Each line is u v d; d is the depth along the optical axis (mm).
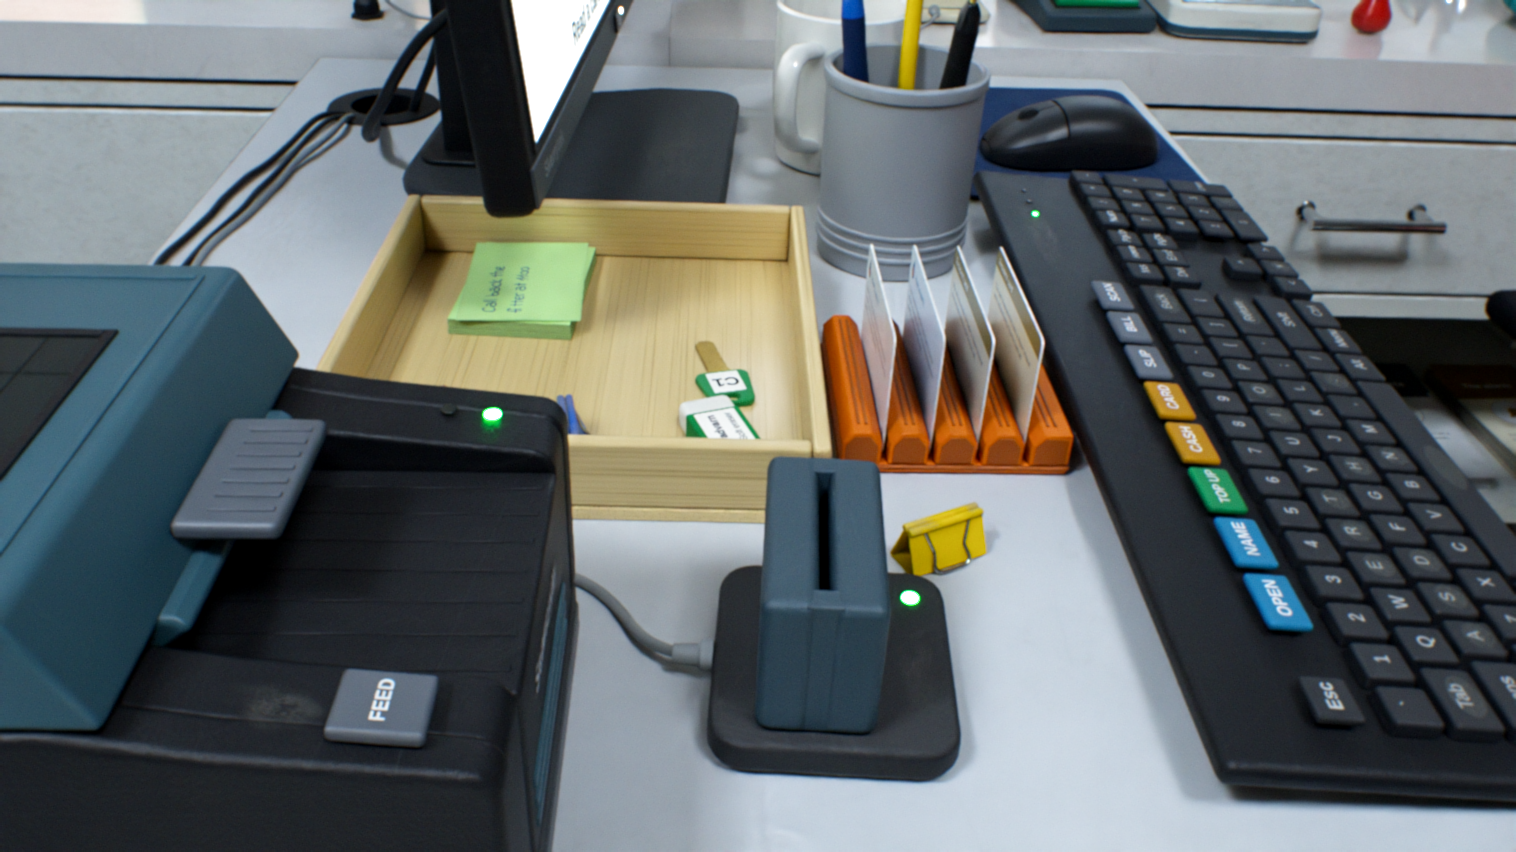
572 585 395
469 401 358
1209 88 958
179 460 288
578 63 602
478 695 267
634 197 690
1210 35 966
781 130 710
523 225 634
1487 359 1454
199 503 279
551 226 635
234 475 289
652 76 909
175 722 248
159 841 254
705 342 570
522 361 555
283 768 245
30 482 255
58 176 973
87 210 990
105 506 260
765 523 374
